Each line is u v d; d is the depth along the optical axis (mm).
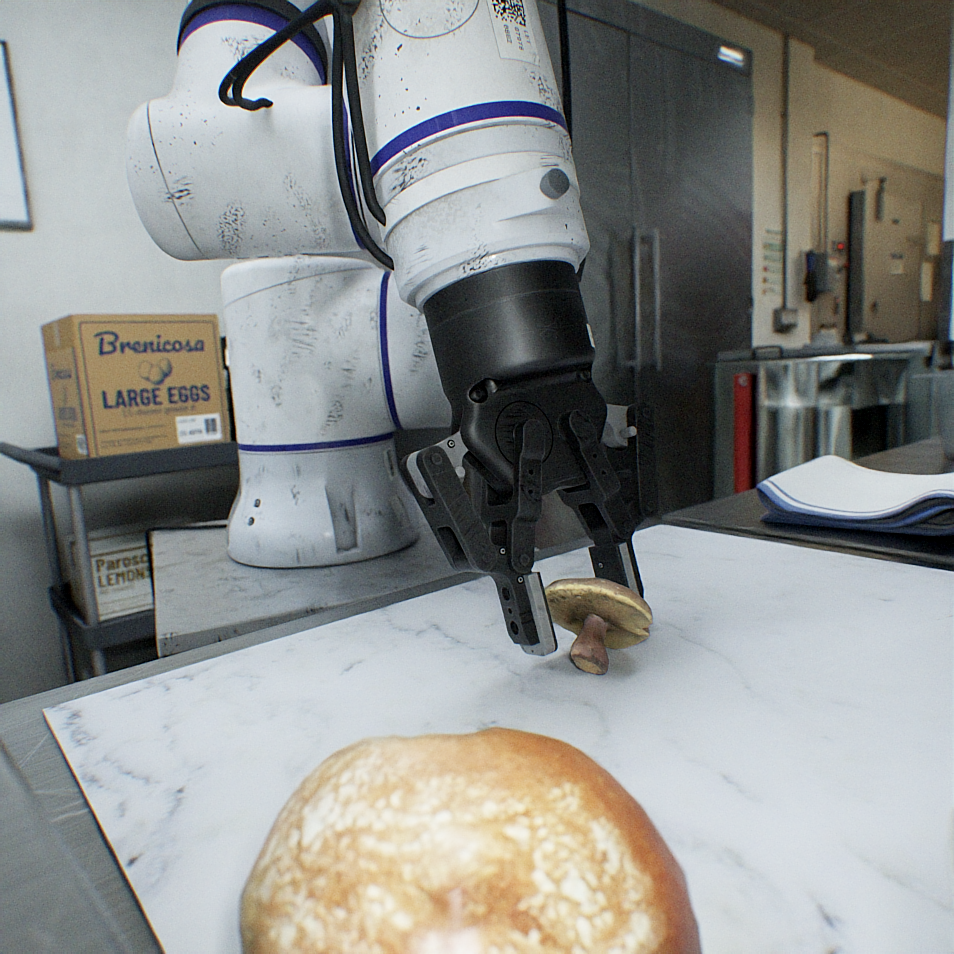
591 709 295
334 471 680
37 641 1981
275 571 664
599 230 2093
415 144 304
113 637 1576
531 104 307
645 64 2159
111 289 2025
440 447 307
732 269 2538
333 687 330
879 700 289
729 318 2552
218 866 213
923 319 5688
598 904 128
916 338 5396
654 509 361
